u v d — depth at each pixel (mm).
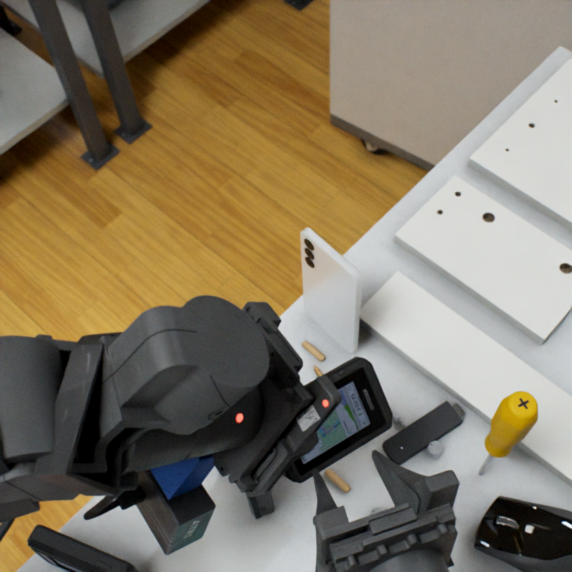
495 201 950
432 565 500
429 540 499
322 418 516
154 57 2201
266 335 521
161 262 1868
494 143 993
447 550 526
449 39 1505
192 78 2157
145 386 398
